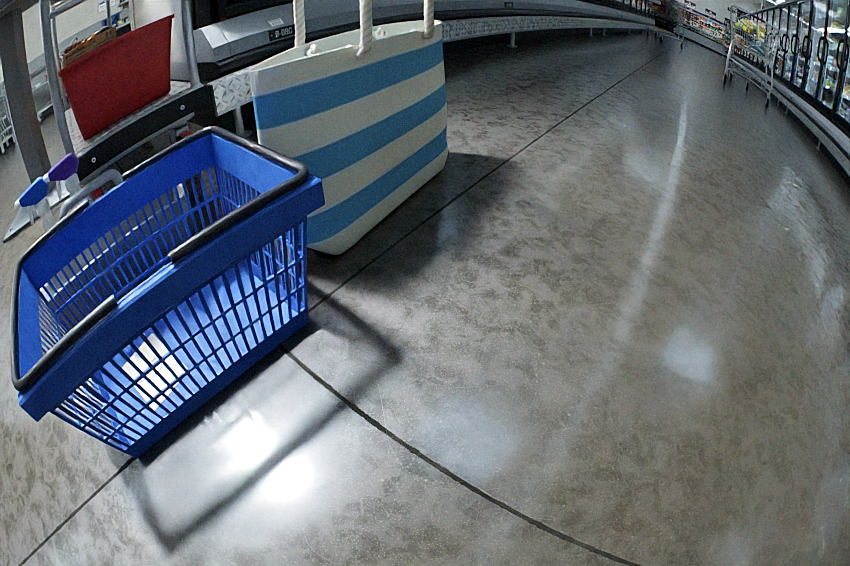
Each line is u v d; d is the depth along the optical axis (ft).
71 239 1.264
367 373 1.634
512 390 1.565
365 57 1.698
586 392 1.533
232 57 3.105
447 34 5.083
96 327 0.812
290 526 1.107
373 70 1.781
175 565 0.855
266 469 1.276
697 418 1.348
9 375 1.265
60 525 0.734
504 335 1.779
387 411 1.502
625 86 5.332
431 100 2.356
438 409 1.509
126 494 1.035
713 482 1.082
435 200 2.570
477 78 4.781
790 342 1.557
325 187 1.884
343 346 1.736
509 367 1.650
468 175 2.813
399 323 1.835
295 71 1.471
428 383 1.600
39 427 1.102
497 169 2.888
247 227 1.168
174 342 1.679
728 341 1.649
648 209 2.569
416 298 1.949
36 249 1.084
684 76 7.770
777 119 7.376
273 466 1.290
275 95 1.486
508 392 1.559
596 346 1.710
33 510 0.698
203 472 1.219
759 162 3.762
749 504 0.919
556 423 1.436
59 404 0.745
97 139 1.962
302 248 1.521
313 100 1.608
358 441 1.399
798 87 8.594
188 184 2.874
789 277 2.009
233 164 1.684
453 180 2.758
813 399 1.196
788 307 1.780
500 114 3.762
